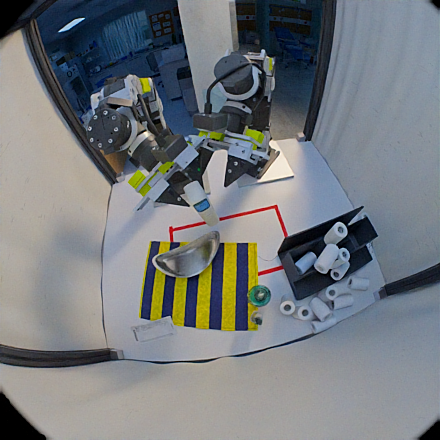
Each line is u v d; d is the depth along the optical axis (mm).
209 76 1063
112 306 548
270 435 80
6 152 189
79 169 585
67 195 492
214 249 635
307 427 77
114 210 767
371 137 476
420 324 148
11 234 215
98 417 76
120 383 235
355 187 649
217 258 625
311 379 193
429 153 262
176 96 2709
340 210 683
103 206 743
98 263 613
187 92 2255
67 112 432
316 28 3058
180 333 504
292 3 2472
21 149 251
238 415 137
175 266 615
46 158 376
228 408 160
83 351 327
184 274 597
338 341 323
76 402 86
